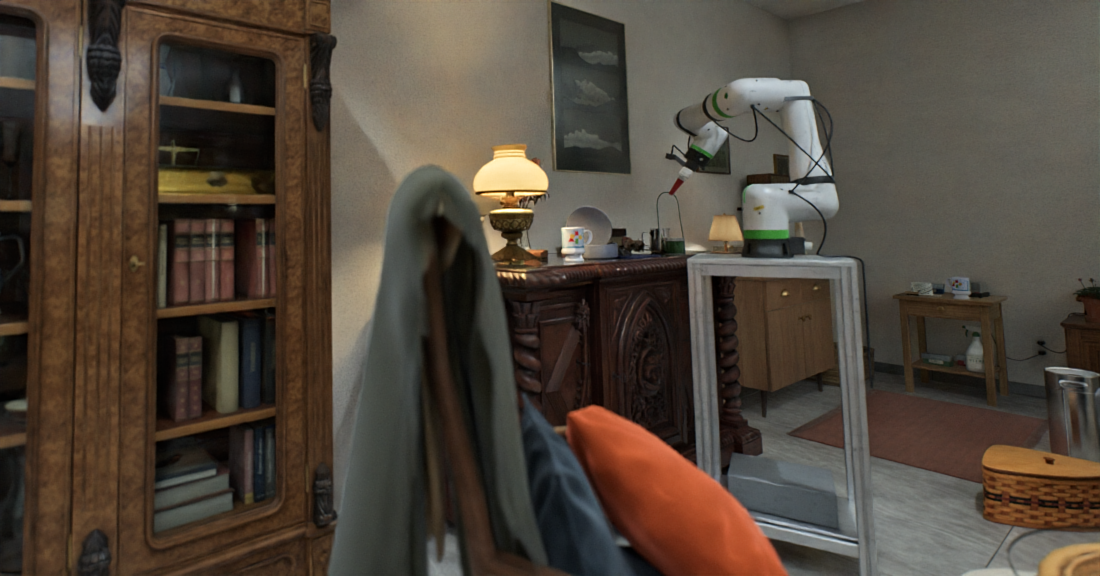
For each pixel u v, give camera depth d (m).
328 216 1.657
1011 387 3.647
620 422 0.992
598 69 3.185
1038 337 3.560
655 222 3.435
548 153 2.923
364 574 0.801
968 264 3.827
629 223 3.284
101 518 1.269
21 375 1.572
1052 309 3.523
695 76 3.813
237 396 1.572
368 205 2.285
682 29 3.756
